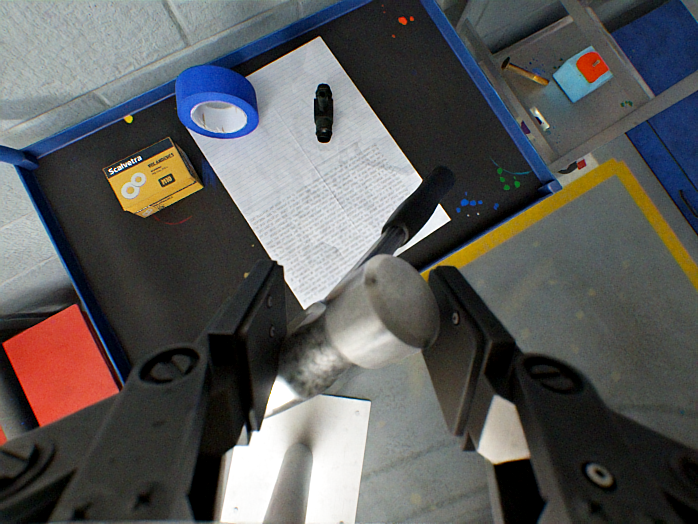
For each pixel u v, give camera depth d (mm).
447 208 532
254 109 461
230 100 434
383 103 551
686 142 1334
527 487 57
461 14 716
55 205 499
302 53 556
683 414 1299
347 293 75
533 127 726
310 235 513
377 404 1242
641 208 1411
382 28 571
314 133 537
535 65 996
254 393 67
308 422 1208
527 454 55
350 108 547
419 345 71
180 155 473
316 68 553
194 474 57
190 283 494
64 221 496
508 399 55
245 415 67
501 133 556
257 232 510
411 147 543
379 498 1197
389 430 1231
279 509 818
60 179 505
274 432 1197
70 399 789
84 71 480
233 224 510
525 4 982
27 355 798
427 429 1239
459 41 552
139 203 457
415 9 580
